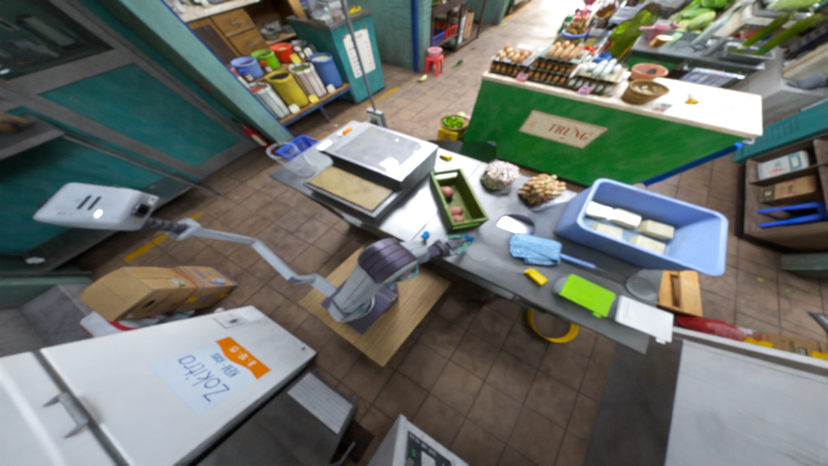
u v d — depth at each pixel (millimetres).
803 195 1368
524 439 994
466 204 682
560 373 1121
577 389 1085
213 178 1914
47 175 1237
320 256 1497
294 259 1490
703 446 712
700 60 1379
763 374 709
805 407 611
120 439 483
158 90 1373
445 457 882
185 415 587
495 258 599
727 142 1006
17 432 437
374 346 646
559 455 964
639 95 1007
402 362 1161
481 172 771
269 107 1748
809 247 1314
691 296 1206
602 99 1092
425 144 657
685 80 1471
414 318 684
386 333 663
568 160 1541
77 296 1276
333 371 1147
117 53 1166
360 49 2026
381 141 669
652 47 1470
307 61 1928
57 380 533
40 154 1175
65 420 470
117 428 498
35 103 1070
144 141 1472
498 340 1205
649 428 847
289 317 1293
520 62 1138
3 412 454
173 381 657
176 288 1043
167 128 1521
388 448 852
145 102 1362
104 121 1283
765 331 1199
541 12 3928
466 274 1204
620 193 588
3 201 1178
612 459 877
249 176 1917
